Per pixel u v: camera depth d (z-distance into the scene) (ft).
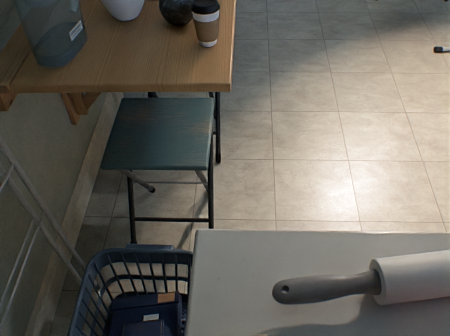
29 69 3.465
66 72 3.412
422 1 8.960
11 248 3.919
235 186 5.811
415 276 1.603
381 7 8.825
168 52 3.534
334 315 1.686
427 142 6.213
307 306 1.716
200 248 1.914
